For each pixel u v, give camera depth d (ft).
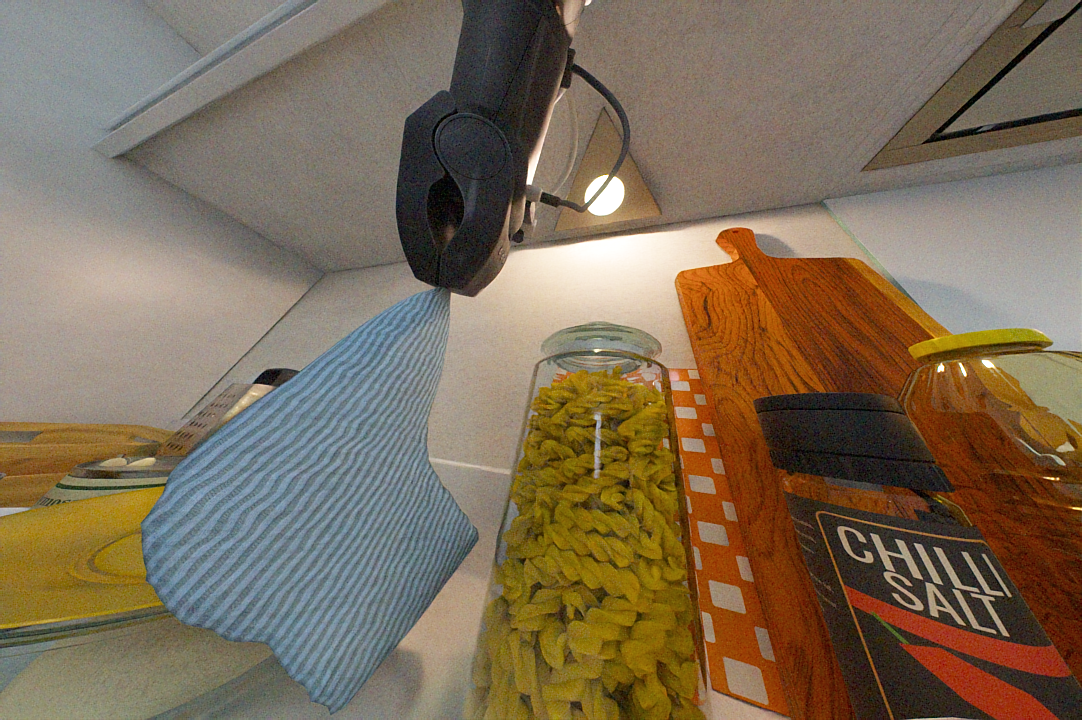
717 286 0.953
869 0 0.664
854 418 0.347
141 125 1.102
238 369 1.696
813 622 0.396
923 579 0.260
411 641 0.466
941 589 0.252
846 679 0.291
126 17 1.318
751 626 0.465
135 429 1.313
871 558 0.287
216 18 1.405
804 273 0.895
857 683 0.276
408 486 0.386
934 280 0.839
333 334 1.646
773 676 0.423
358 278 2.043
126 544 0.370
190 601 0.206
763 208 1.263
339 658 0.262
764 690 0.416
